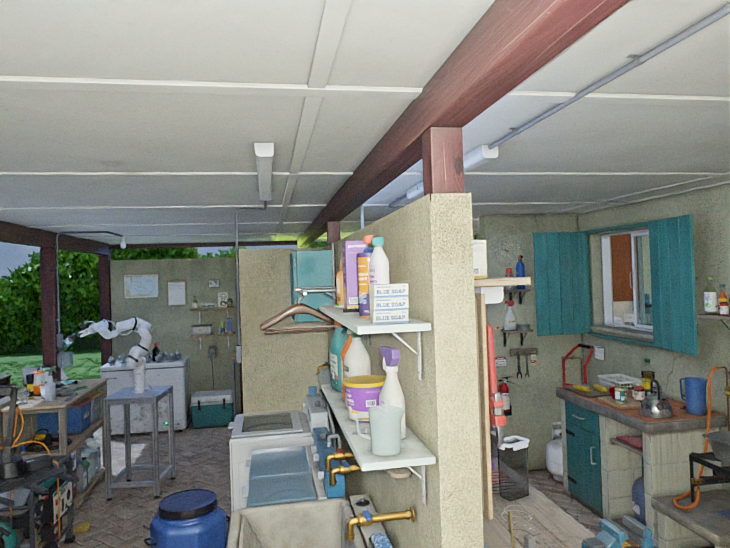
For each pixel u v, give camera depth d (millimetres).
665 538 3315
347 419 1822
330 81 1425
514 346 4982
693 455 3288
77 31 1095
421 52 1256
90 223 4635
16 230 4484
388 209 4331
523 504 2184
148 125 1773
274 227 5584
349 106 1642
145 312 7121
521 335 4985
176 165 2406
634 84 1528
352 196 2732
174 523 2950
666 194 3911
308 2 1009
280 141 2040
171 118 1705
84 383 5024
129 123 1744
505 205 4321
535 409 5007
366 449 1504
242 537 2094
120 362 6655
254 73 1352
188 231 5720
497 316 4959
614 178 3164
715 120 1945
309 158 2352
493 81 1116
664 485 3430
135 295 7098
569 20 851
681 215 3839
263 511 2319
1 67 1263
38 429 4589
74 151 2090
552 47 953
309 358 3956
